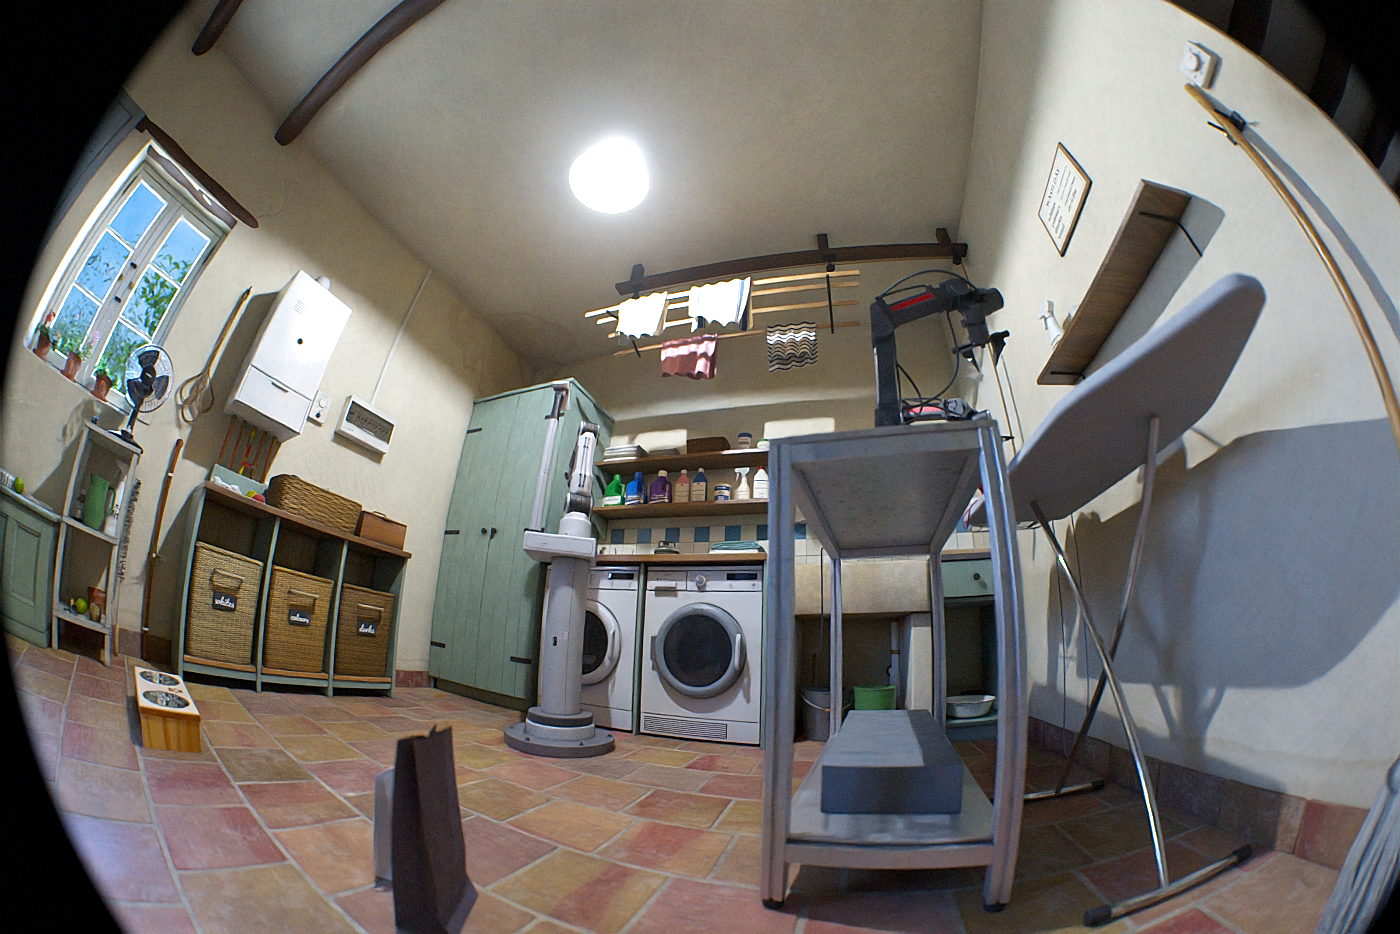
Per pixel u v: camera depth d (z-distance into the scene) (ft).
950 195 6.238
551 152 5.544
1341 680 0.682
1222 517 1.903
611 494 9.416
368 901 1.096
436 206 6.079
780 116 5.172
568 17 3.284
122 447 1.470
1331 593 0.875
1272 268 1.050
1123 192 2.275
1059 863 1.805
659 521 9.555
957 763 2.230
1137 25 1.002
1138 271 2.336
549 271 8.308
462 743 4.375
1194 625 2.153
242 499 3.366
